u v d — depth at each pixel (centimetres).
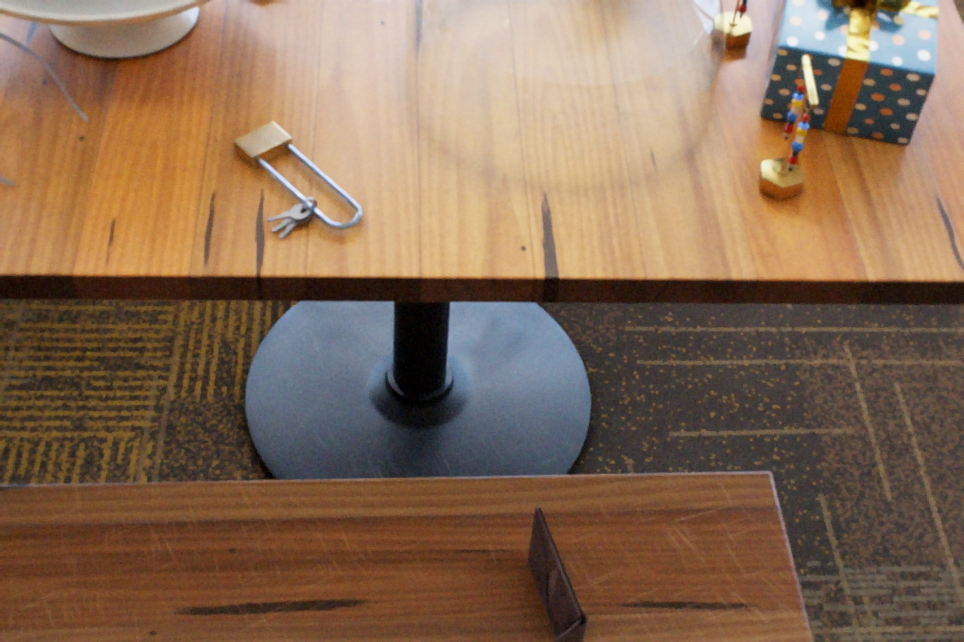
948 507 187.8
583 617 112.4
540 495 131.4
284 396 191.2
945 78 131.7
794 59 120.4
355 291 111.1
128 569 123.4
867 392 200.9
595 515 130.2
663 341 205.3
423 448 186.2
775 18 134.9
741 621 123.4
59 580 122.3
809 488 188.7
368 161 119.1
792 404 198.5
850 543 183.0
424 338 179.4
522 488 131.8
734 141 123.7
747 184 119.9
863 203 119.1
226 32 130.2
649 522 130.0
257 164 117.7
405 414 188.8
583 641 121.2
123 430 188.7
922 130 126.2
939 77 131.8
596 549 127.7
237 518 127.7
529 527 128.9
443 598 123.3
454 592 123.8
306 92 124.9
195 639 119.2
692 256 113.5
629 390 198.5
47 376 194.2
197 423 190.2
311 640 119.7
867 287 113.4
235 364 197.6
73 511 127.2
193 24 130.0
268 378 193.3
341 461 184.2
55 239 110.6
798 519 185.1
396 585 123.9
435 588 123.9
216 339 200.6
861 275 113.1
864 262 114.2
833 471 190.8
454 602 123.1
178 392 193.6
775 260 113.7
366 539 127.0
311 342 198.0
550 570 118.1
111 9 114.1
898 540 183.7
